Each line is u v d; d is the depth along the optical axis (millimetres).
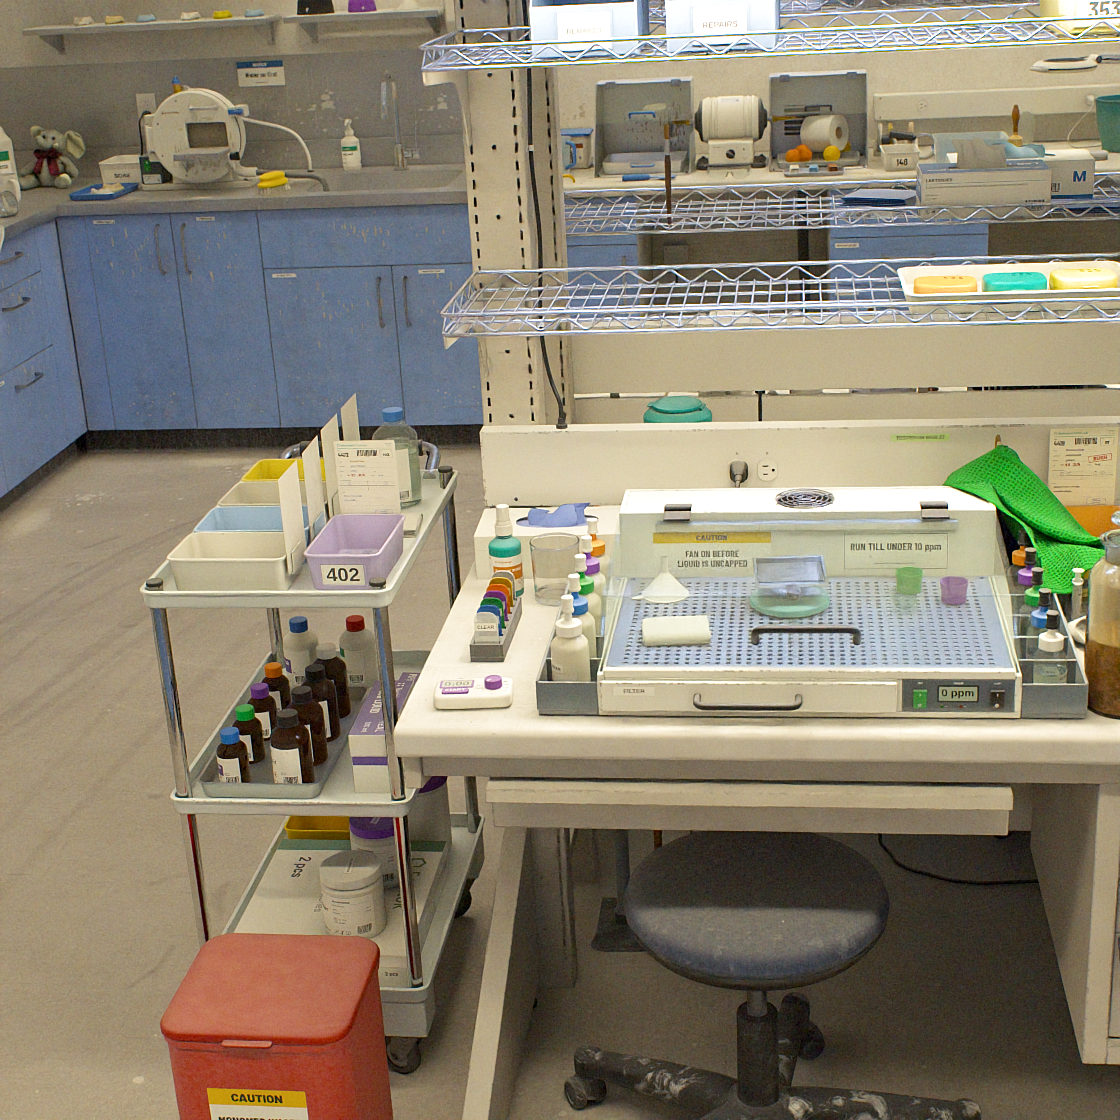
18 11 6332
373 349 5963
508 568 2503
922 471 2616
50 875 3522
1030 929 3157
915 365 3011
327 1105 2426
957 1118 2536
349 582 2575
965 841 3456
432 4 6141
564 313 2329
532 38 2227
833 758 2080
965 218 2923
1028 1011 2931
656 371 3072
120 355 6086
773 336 3024
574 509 2610
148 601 2566
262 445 6218
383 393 6015
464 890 3265
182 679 4392
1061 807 2401
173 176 6226
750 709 2069
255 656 4504
